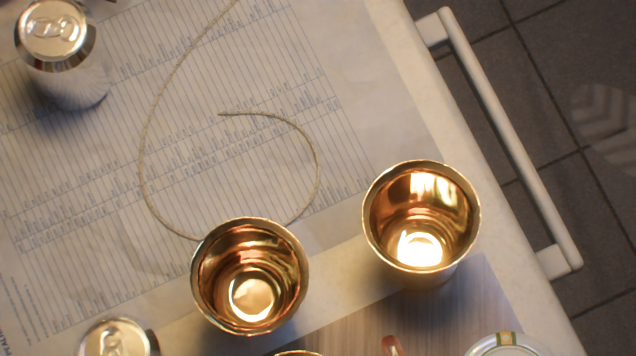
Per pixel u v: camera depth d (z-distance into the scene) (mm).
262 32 1457
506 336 1320
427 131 1434
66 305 1400
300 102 1441
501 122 1461
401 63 1450
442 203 1368
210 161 1429
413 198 1372
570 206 2289
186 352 1390
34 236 1415
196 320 1397
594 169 2301
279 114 1436
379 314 1393
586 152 2307
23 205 1422
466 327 1390
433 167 1316
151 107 1438
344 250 1410
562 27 2352
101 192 1424
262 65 1450
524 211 2288
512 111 2323
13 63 1453
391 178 1317
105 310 1399
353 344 1387
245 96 1443
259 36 1456
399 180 1327
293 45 1454
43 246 1413
